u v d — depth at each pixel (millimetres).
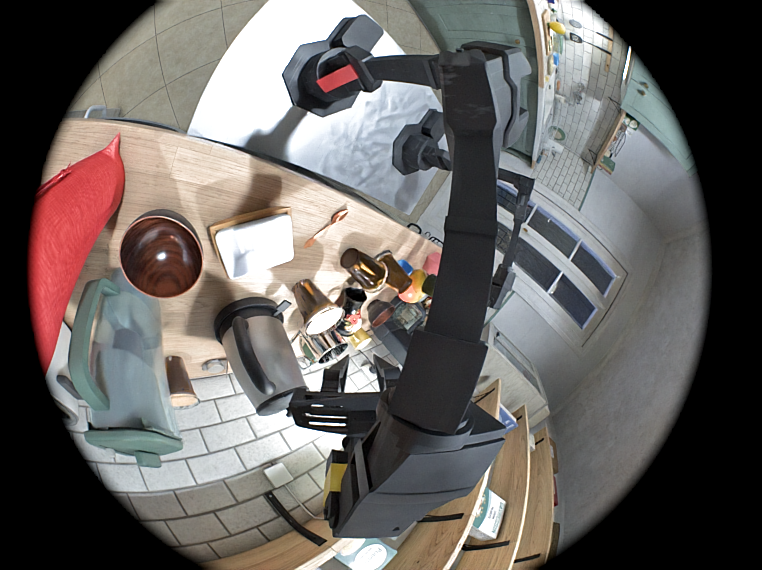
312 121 365
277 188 258
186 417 245
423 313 817
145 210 126
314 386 606
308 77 251
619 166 574
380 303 728
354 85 263
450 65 55
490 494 268
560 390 1126
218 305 304
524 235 1623
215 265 258
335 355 541
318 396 165
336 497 63
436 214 2239
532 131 1020
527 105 797
